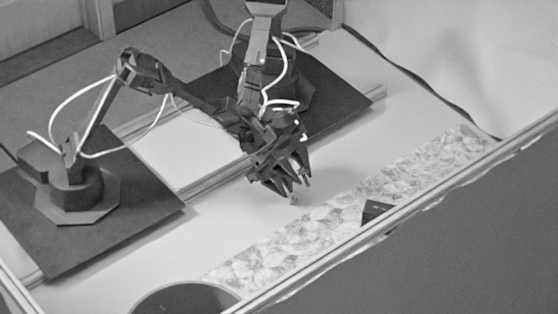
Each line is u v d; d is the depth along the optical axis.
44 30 4.214
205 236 2.567
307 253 2.528
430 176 2.718
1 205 2.585
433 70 2.934
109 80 2.398
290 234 2.571
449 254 1.800
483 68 2.748
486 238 1.854
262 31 2.467
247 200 2.654
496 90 2.736
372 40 3.110
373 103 2.874
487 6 2.646
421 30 2.906
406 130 2.846
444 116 2.888
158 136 2.821
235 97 2.879
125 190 2.625
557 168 1.888
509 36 2.611
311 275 1.563
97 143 2.746
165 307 2.130
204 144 2.800
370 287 1.661
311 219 2.607
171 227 2.587
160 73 2.411
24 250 2.488
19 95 4.026
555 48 2.522
